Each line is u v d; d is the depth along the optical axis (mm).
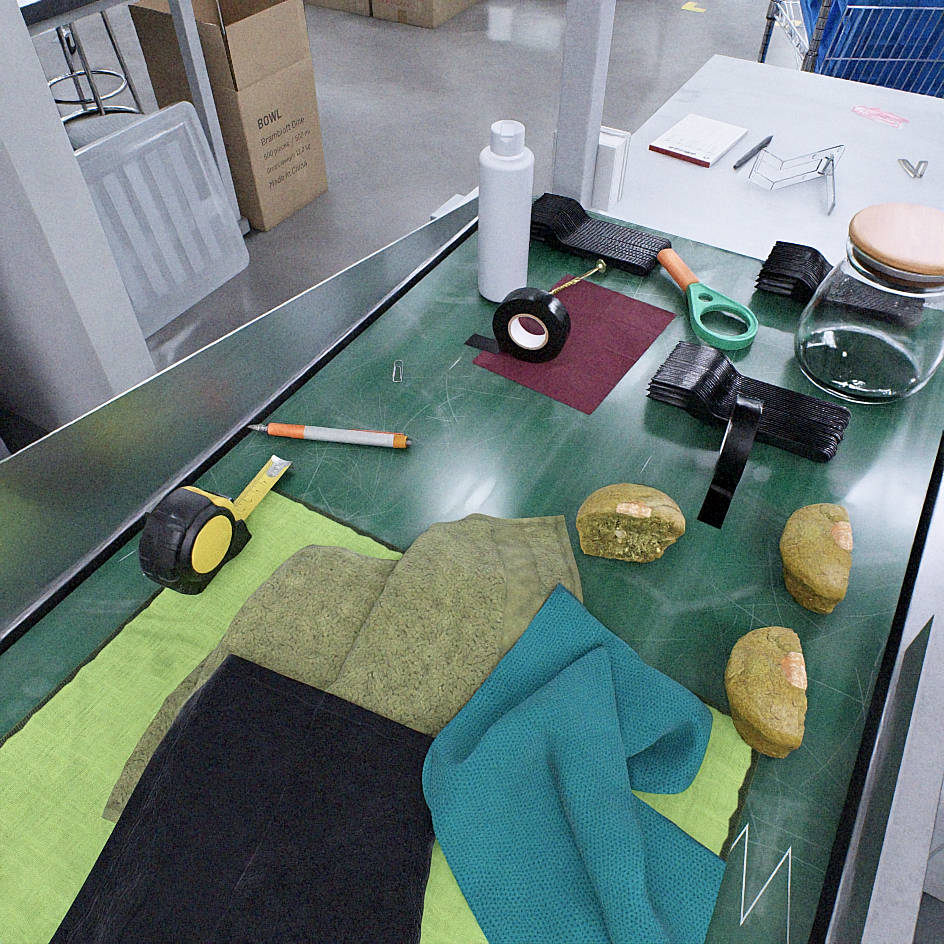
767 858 440
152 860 409
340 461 647
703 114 1364
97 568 582
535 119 3097
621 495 554
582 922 415
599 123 924
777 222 1118
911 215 645
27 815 454
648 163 1240
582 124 901
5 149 1206
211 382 620
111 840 419
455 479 634
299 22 2300
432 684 485
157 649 527
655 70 3437
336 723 449
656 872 431
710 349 709
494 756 427
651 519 541
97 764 474
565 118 907
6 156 1217
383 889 406
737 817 454
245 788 432
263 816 426
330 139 2975
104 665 519
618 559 580
